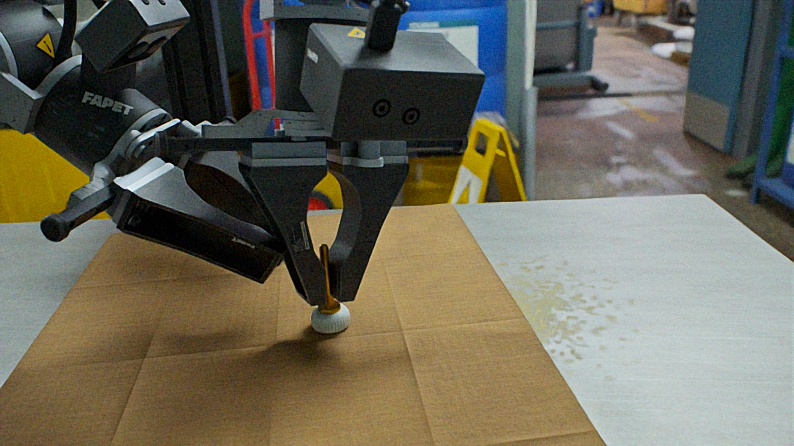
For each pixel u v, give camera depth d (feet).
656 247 1.594
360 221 1.196
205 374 1.148
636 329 1.250
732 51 11.782
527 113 8.402
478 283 1.427
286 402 1.063
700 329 1.239
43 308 1.438
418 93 0.875
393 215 1.837
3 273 1.623
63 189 7.712
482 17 8.918
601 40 29.874
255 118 1.088
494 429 0.980
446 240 1.656
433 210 1.860
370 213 1.201
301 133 1.065
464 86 0.900
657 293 1.378
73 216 1.000
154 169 1.164
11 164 7.590
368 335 1.246
